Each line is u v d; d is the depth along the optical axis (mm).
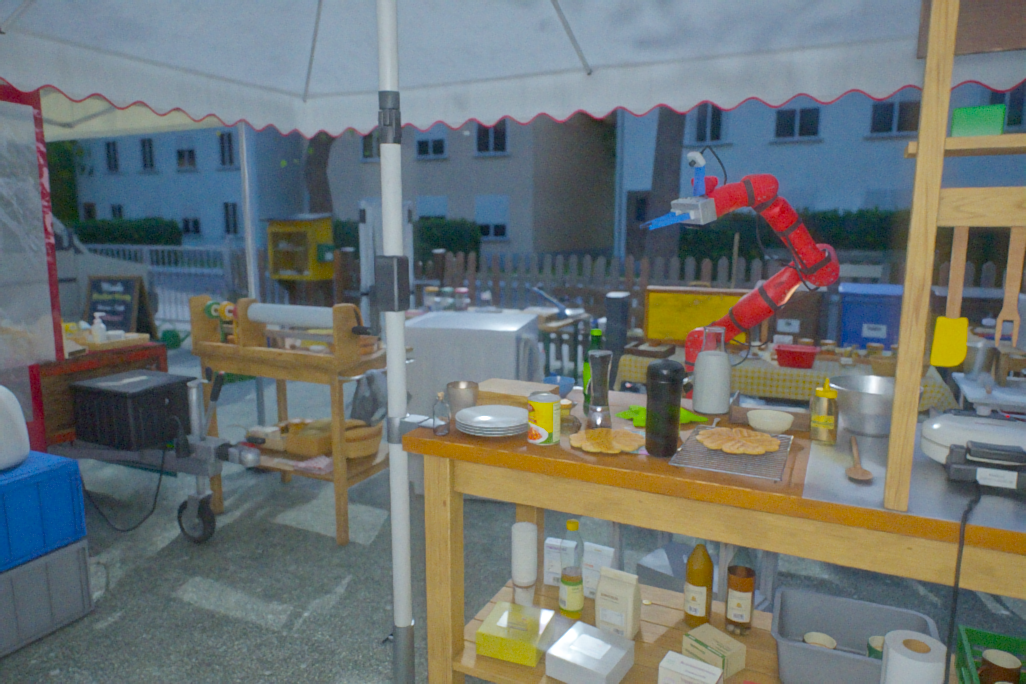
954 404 2718
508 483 1601
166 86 2784
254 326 3121
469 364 3410
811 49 2468
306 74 3238
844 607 1769
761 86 2561
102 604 2544
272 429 3411
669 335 3526
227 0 2475
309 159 8776
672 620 1909
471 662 1725
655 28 2491
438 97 3157
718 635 1735
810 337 5255
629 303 6453
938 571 1238
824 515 1258
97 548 2985
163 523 3237
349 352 2906
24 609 2276
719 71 2626
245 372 3121
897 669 1339
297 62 3094
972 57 2281
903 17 2253
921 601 2570
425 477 1673
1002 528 1139
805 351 2965
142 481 3768
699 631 1752
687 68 2672
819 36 2403
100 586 2671
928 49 1090
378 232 5691
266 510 3386
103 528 3183
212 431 3268
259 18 2654
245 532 3143
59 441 2984
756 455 1437
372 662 2208
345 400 5518
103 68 2552
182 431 2713
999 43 1081
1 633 2217
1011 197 1079
